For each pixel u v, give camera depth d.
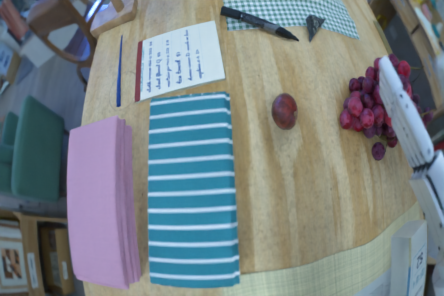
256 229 0.217
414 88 0.970
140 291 0.198
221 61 0.265
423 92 0.855
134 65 0.277
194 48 0.272
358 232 0.207
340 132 0.242
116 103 0.256
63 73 1.403
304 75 0.265
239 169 0.234
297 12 0.299
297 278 0.198
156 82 0.260
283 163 0.235
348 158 0.233
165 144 0.199
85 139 0.203
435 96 0.530
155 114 0.207
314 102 0.254
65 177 1.142
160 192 0.187
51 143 0.916
